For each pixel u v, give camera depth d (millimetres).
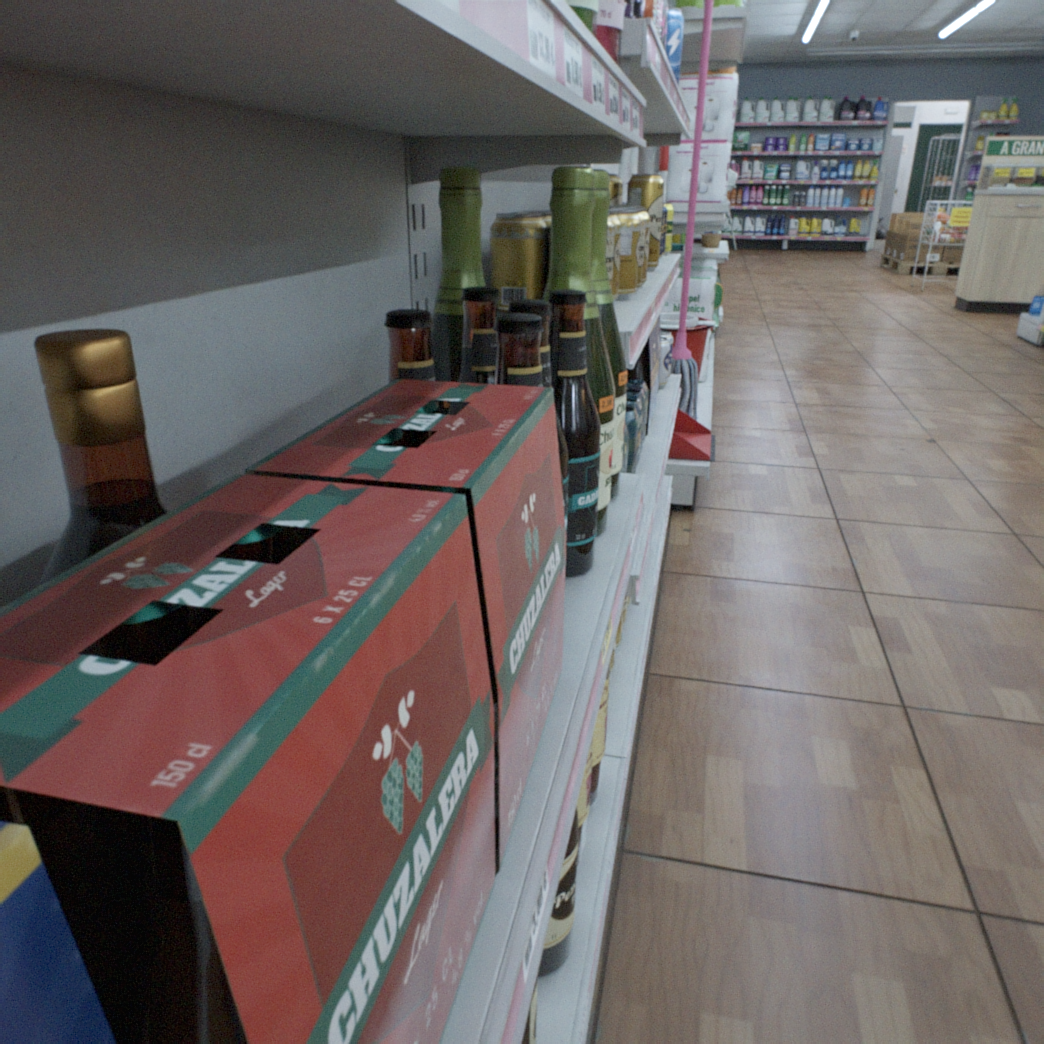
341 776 204
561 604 501
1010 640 1633
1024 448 2861
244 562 244
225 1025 184
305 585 230
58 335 315
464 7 238
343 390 729
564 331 609
